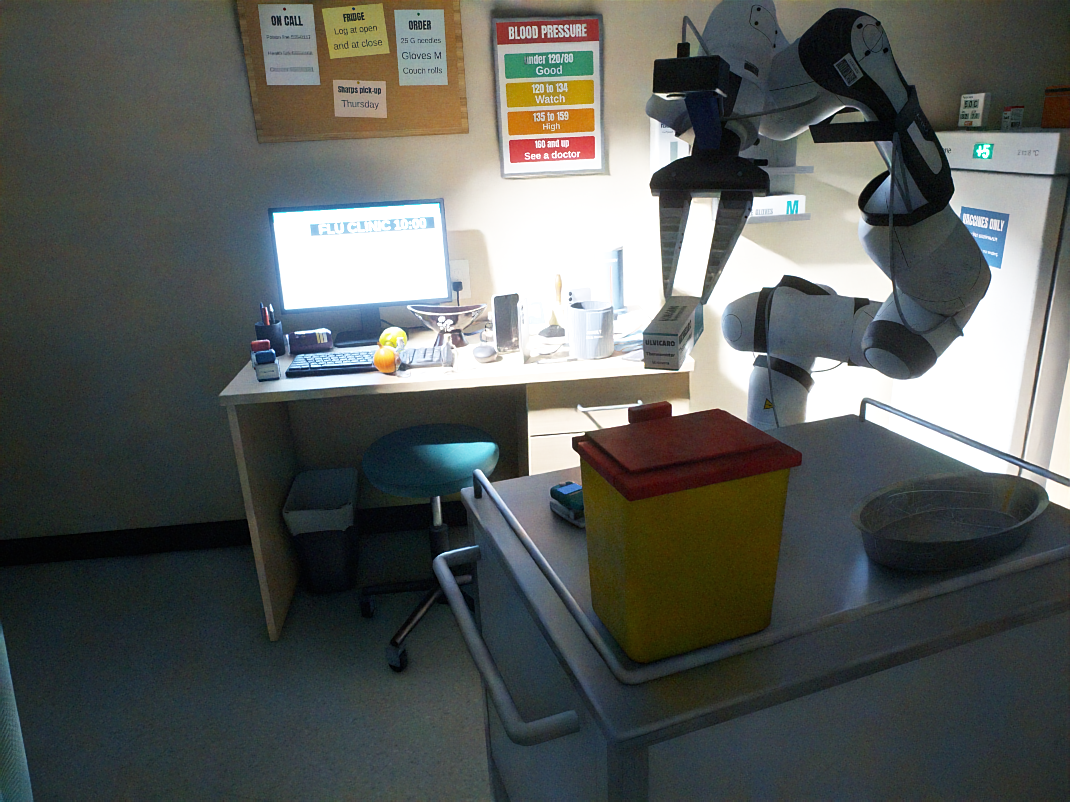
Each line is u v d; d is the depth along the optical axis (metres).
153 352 2.459
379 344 1.980
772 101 0.921
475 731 1.813
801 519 0.863
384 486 1.931
